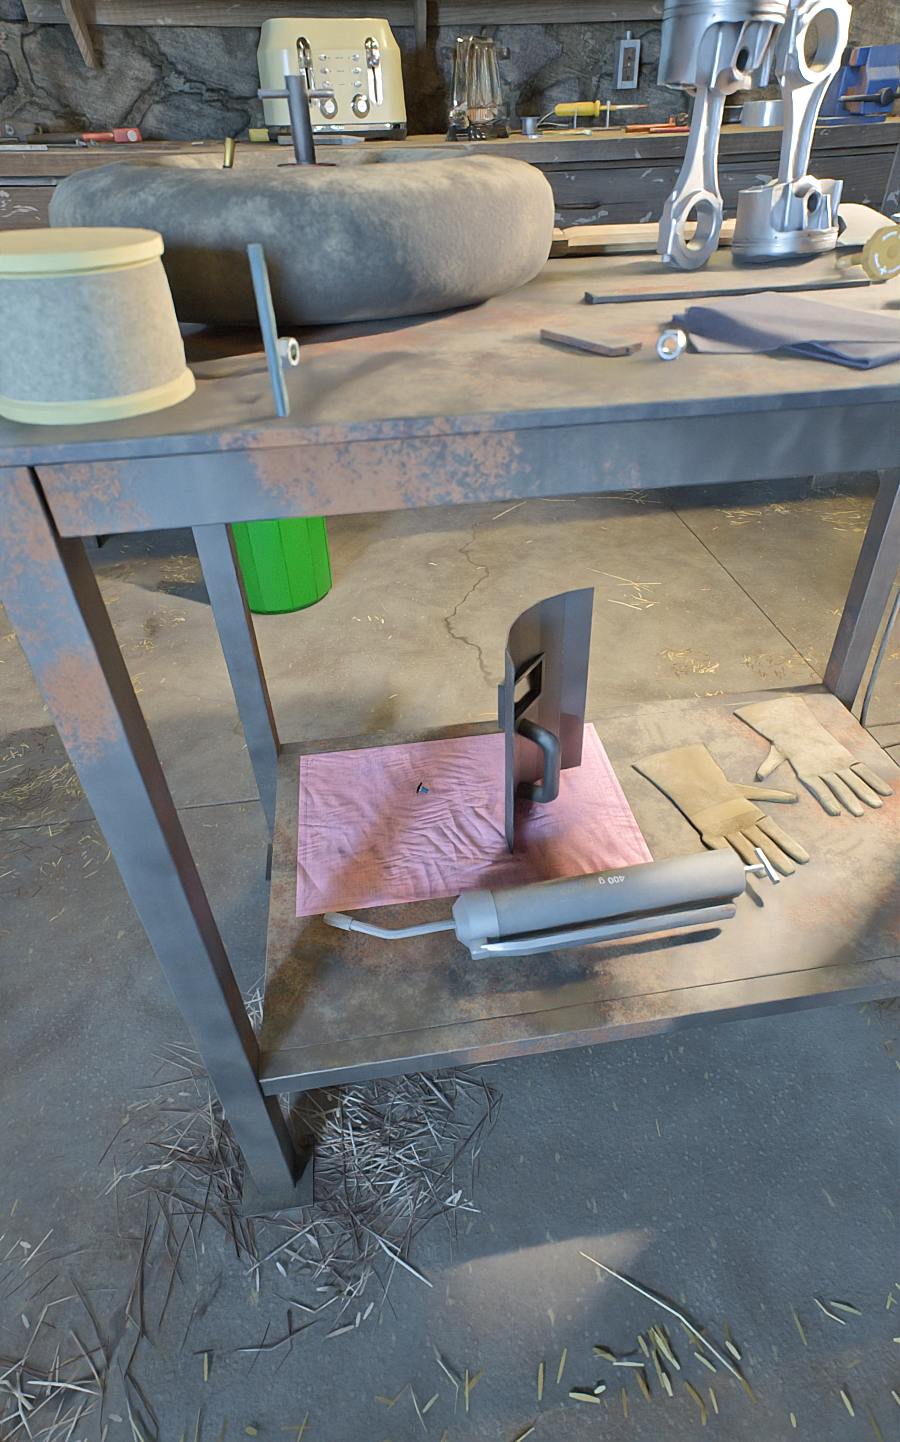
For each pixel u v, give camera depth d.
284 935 0.910
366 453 0.426
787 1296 0.823
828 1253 0.852
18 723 1.629
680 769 1.105
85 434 0.377
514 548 2.217
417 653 1.802
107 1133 0.968
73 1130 0.972
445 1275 0.843
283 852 1.012
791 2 0.635
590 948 0.887
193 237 0.480
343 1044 0.802
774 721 1.185
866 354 0.440
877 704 1.613
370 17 2.197
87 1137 0.965
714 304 0.541
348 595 2.025
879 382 0.414
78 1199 0.911
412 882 0.967
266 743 1.140
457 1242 0.866
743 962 0.868
